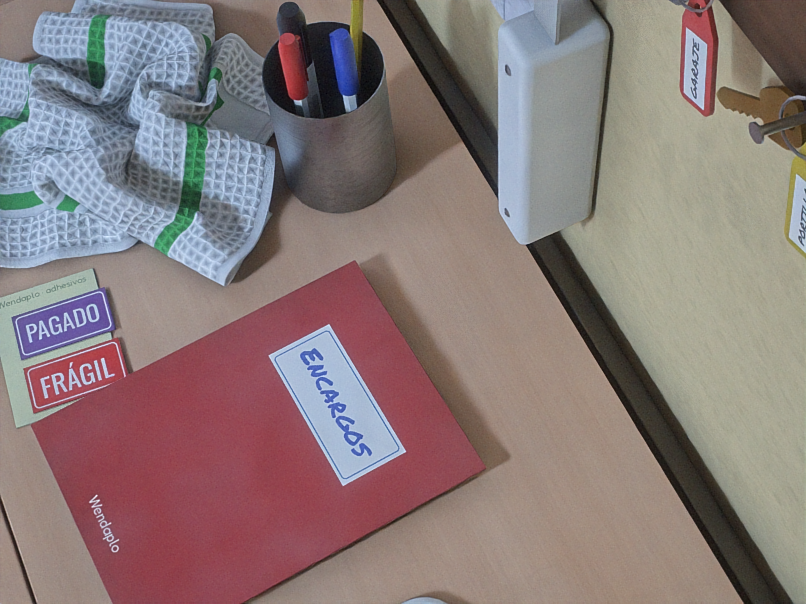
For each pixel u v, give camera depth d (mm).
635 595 739
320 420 787
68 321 840
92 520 766
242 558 750
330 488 766
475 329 823
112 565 752
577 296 875
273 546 752
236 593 741
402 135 895
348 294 825
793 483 678
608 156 733
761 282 614
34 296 852
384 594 748
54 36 921
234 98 915
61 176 839
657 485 768
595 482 771
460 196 870
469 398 801
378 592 749
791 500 690
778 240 579
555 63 649
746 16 494
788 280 586
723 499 791
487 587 746
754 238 601
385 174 858
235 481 772
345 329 814
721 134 589
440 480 765
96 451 786
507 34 652
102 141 877
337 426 784
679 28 584
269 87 821
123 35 901
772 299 610
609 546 753
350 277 831
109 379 819
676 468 815
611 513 762
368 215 867
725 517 798
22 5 970
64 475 780
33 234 871
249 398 796
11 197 887
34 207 881
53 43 921
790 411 644
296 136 801
